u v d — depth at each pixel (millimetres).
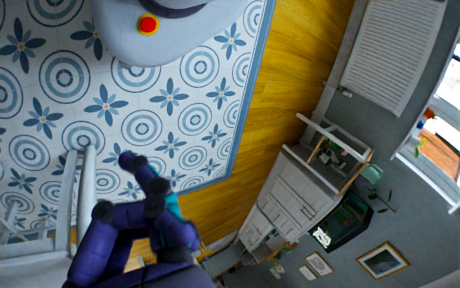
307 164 1381
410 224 853
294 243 2041
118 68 454
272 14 649
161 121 689
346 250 1445
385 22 712
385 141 1040
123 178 728
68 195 350
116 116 547
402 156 1012
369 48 889
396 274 891
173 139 788
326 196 1228
